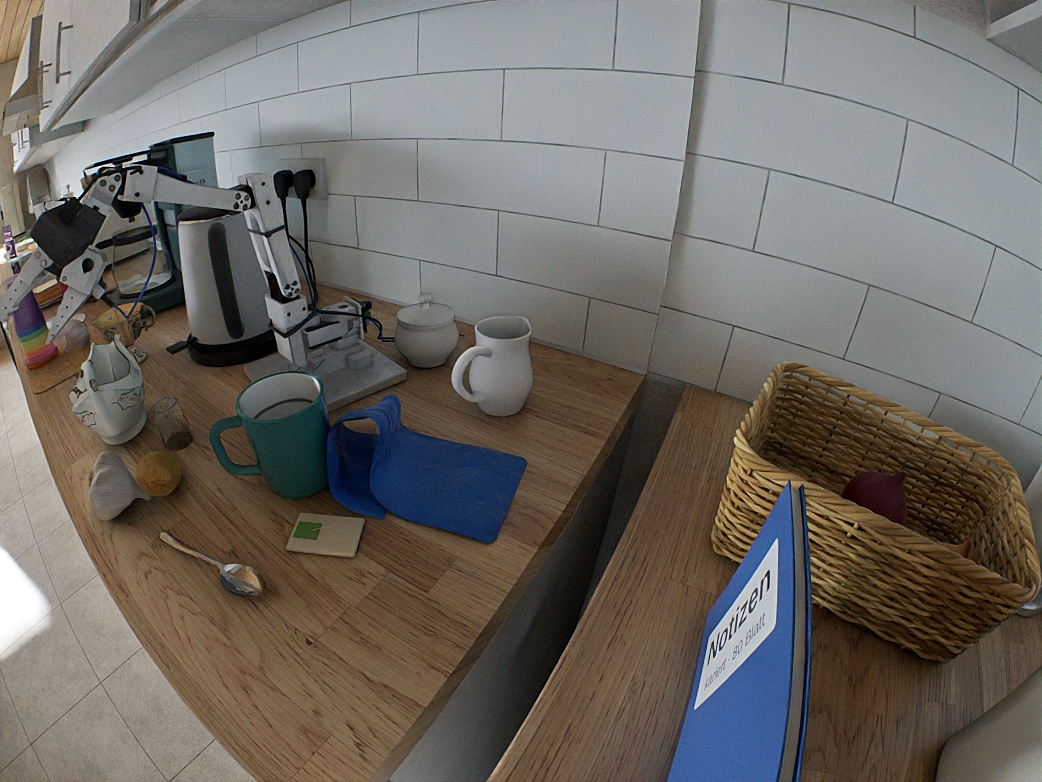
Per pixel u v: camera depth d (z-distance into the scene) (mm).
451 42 530
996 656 202
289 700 231
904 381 439
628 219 537
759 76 388
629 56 440
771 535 223
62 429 427
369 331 697
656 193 504
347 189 743
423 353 577
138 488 349
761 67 381
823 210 419
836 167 390
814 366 498
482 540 364
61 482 352
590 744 223
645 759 212
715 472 446
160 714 774
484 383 490
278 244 435
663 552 358
